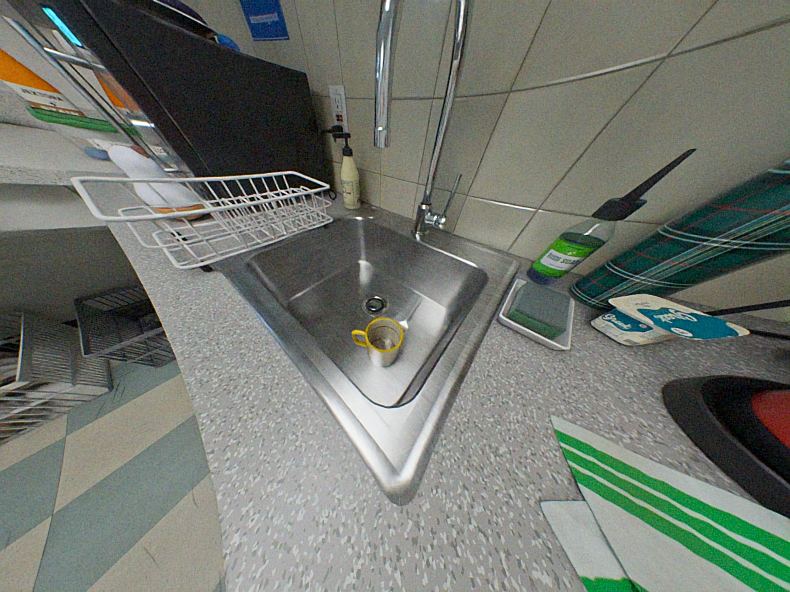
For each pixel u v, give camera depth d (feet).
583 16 0.904
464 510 0.508
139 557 2.314
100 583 2.266
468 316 0.959
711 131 0.875
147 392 3.299
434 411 0.639
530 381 0.742
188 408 3.113
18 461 2.891
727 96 0.841
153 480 2.632
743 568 0.525
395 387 1.196
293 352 0.774
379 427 0.604
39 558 2.409
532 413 0.666
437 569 0.458
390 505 0.504
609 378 0.777
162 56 1.249
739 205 0.735
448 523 0.494
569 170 1.077
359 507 0.500
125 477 2.677
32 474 2.798
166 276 1.111
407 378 1.240
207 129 1.429
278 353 0.782
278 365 0.746
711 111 0.860
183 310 0.937
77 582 2.291
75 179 1.077
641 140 0.938
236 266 1.196
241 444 0.580
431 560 0.463
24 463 2.872
